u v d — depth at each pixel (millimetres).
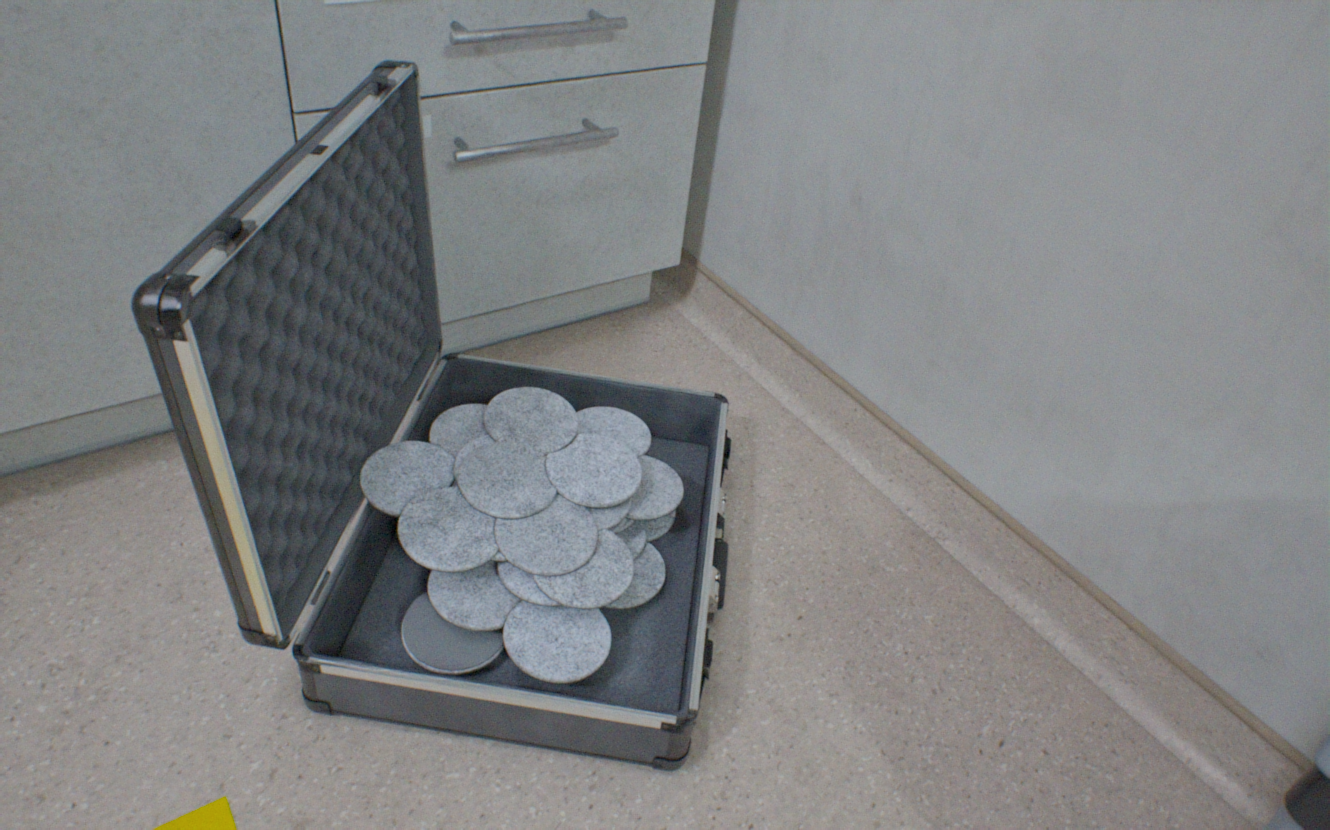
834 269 1134
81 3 756
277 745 811
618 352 1316
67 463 1042
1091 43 788
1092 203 830
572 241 1188
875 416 1141
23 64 758
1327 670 776
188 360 589
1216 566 831
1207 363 785
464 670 852
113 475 1035
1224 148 725
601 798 806
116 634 879
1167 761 894
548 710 786
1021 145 872
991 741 890
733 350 1343
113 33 780
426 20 920
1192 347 792
